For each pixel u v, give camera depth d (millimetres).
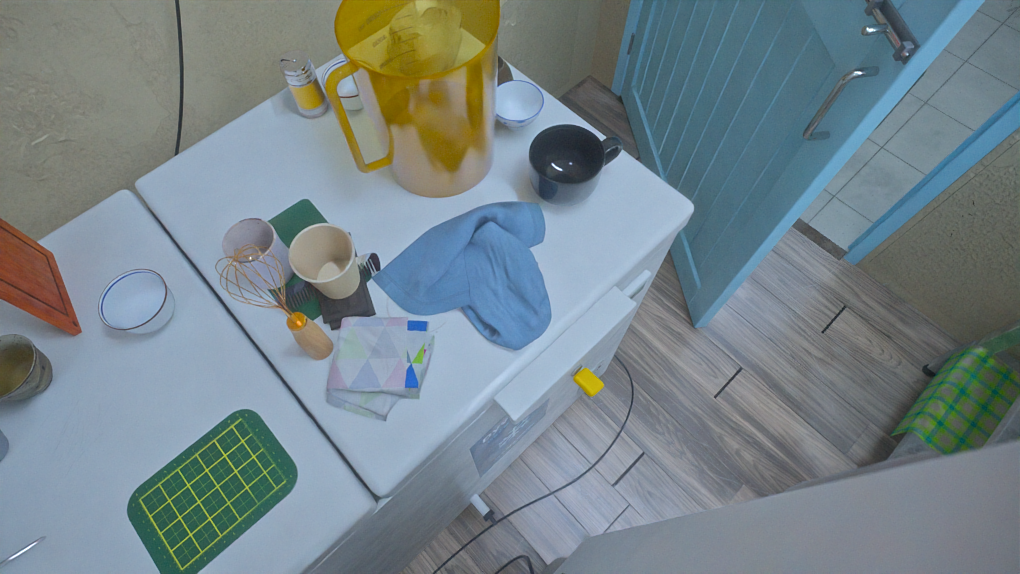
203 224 838
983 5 2263
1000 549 112
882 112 854
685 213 835
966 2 682
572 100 2082
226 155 894
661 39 1646
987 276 1456
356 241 820
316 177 872
